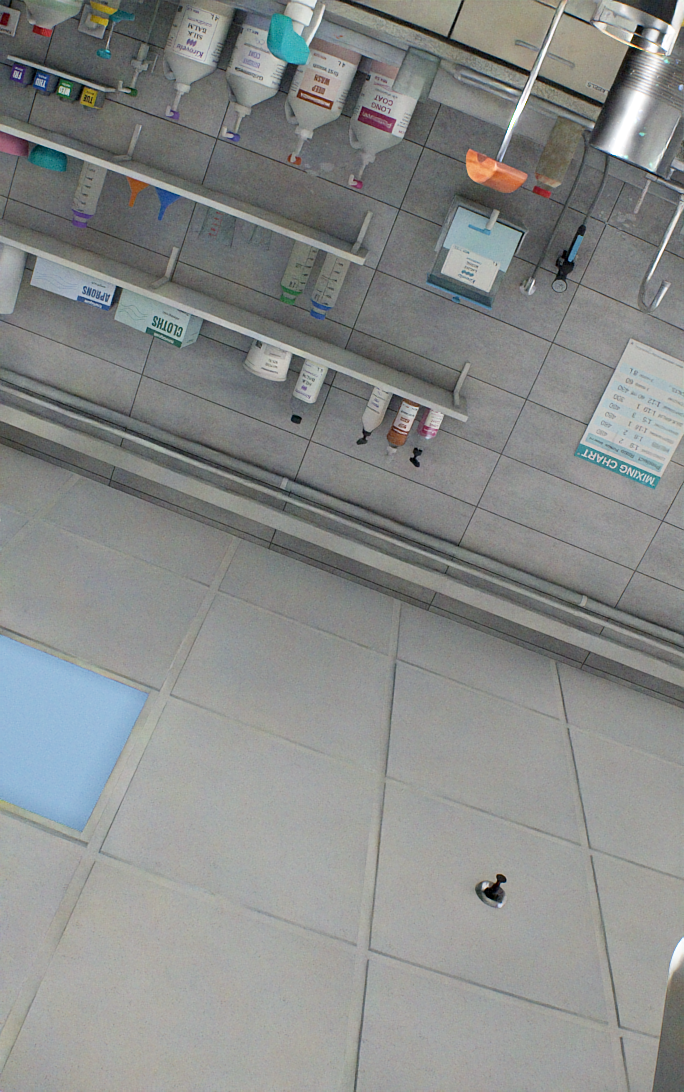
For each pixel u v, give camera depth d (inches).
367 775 98.46
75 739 86.76
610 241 114.15
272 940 75.17
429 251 117.01
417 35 85.73
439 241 113.77
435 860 90.59
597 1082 72.75
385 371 120.35
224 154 114.94
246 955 72.91
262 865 82.14
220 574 123.92
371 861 87.83
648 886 98.04
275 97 111.74
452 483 128.27
